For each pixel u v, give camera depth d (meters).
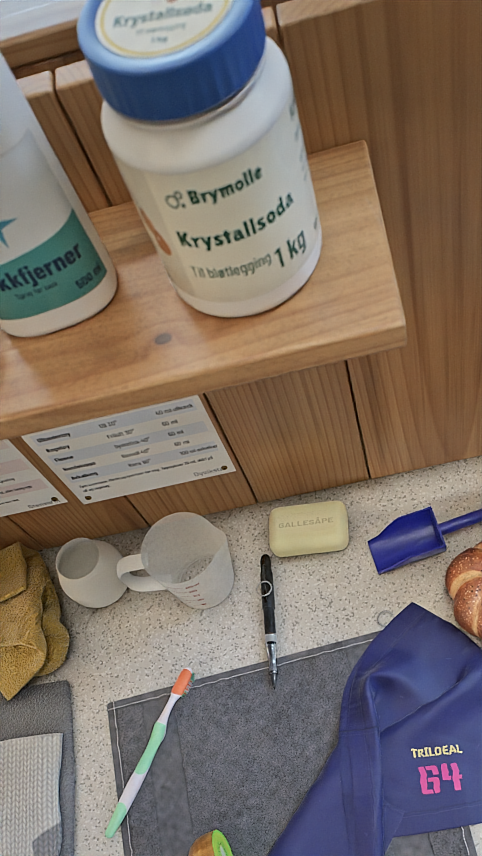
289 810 0.702
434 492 0.785
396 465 0.783
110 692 0.775
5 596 0.767
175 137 0.327
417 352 0.629
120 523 0.814
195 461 0.726
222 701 0.747
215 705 0.747
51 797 0.733
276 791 0.710
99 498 0.762
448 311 0.590
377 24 0.393
